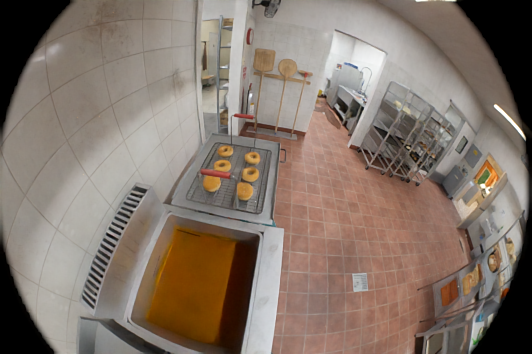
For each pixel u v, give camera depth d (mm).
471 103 1037
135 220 415
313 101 2456
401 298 1072
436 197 2455
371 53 2940
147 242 486
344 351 775
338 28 1426
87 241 289
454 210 2261
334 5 1131
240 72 1723
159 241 533
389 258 1439
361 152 2989
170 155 795
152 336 275
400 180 2573
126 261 359
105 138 342
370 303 1092
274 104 2612
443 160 2426
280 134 2916
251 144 967
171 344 277
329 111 4483
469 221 1567
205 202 657
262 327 374
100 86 246
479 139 1308
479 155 1360
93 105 250
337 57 4453
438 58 972
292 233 1597
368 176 2450
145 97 476
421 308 909
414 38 991
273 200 723
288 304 1115
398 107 1841
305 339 895
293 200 1894
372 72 3093
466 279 449
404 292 1117
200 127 1073
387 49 1404
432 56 1030
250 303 426
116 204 443
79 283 209
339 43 3995
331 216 1795
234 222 623
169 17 348
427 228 1786
